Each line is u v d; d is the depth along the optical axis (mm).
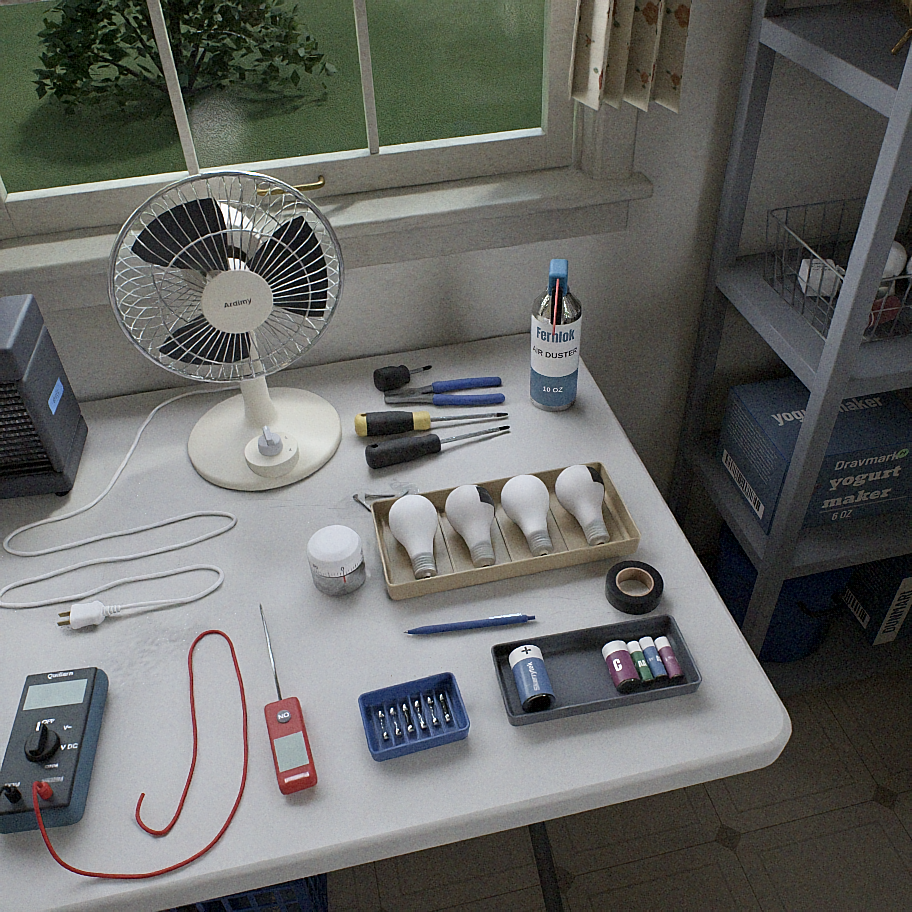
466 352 1343
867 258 984
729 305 1463
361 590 991
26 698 856
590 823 1528
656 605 953
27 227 1171
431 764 826
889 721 1655
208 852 769
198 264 927
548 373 1179
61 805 772
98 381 1293
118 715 878
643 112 1208
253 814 794
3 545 1059
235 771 827
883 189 935
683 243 1363
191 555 1041
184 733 860
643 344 1477
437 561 1015
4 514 1107
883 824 1506
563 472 1050
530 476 1038
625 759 822
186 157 1164
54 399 1087
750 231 1376
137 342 998
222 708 880
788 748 1622
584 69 1060
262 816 792
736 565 1566
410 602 975
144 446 1199
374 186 1242
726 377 1569
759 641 1466
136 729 865
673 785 832
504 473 1131
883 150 923
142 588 1005
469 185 1250
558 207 1224
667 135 1238
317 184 1193
